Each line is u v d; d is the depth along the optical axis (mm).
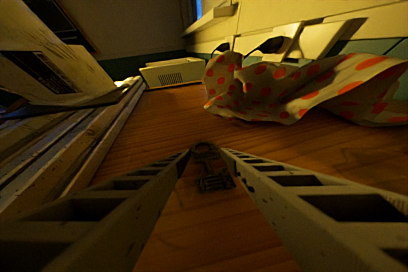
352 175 81
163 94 273
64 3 789
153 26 981
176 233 66
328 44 184
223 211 72
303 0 207
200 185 82
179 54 1205
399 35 135
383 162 86
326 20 186
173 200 80
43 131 155
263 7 281
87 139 107
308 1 202
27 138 138
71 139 95
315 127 125
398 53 139
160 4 883
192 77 625
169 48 1139
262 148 109
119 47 1054
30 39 118
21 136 130
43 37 125
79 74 146
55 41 134
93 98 165
